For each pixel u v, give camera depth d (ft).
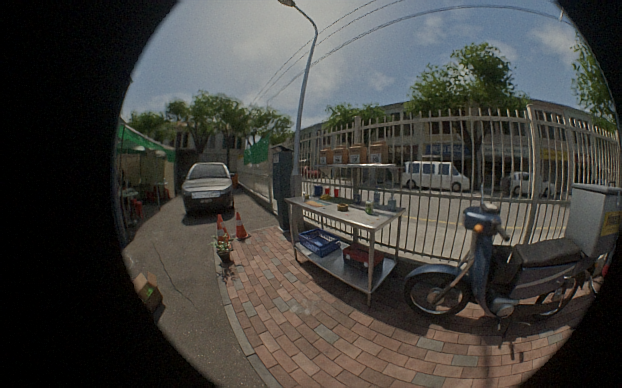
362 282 3.676
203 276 2.269
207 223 6.283
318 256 4.930
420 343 1.846
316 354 1.498
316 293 3.739
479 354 0.871
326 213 3.898
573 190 1.057
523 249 1.679
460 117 3.809
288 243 6.883
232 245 5.077
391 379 0.908
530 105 2.268
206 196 6.974
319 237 6.550
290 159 8.409
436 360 1.205
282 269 4.640
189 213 6.442
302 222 7.708
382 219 3.567
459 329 1.937
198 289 1.589
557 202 1.845
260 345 1.189
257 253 5.246
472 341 1.370
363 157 5.243
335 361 1.390
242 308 2.073
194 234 4.336
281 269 4.623
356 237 6.199
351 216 3.752
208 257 3.394
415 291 3.925
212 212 8.440
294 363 1.065
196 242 3.819
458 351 1.249
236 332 1.167
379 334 2.300
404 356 1.528
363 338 2.170
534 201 2.434
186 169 15.495
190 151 14.001
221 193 8.243
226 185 9.154
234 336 1.008
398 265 4.935
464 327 1.940
